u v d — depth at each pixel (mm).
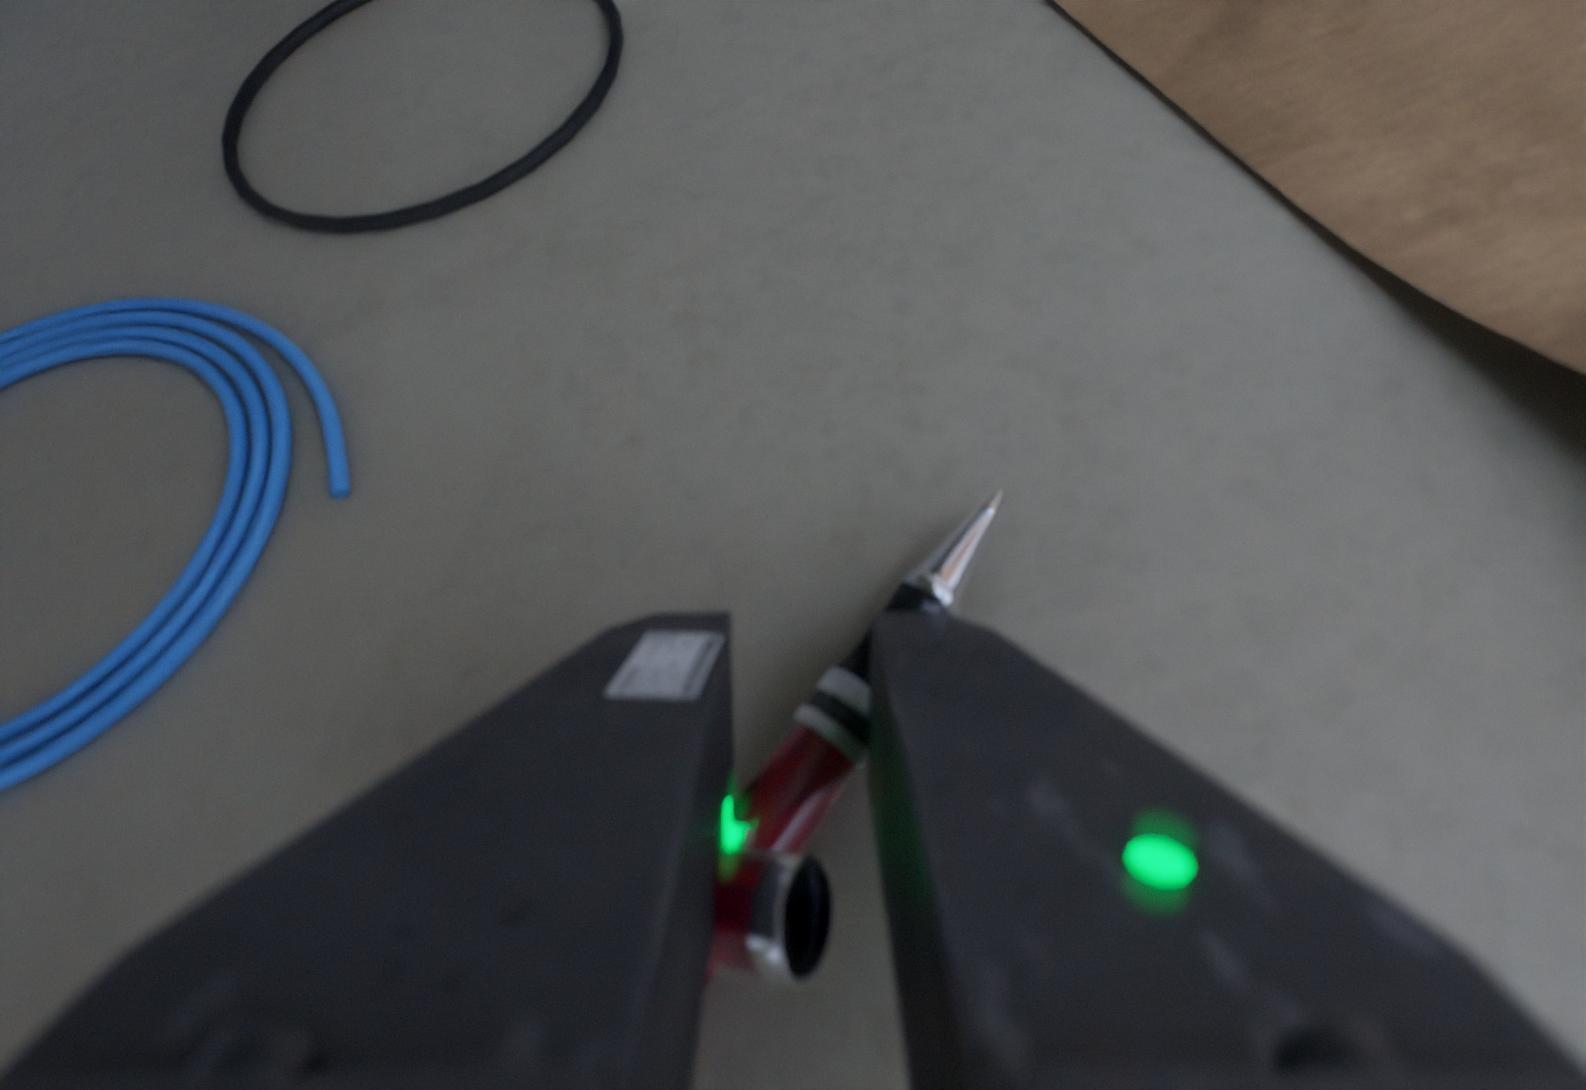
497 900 56
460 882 58
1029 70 182
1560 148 150
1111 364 144
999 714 81
